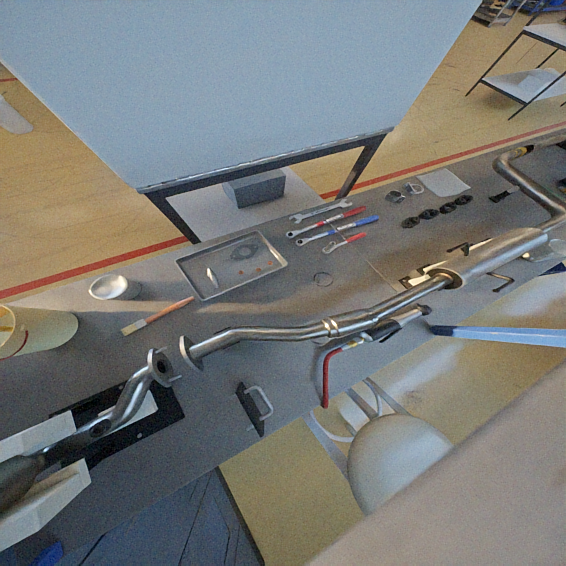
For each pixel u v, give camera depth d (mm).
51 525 356
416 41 504
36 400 429
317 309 561
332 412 1112
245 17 339
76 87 331
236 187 1177
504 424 75
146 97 381
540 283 1581
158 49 331
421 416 1136
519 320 1433
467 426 1133
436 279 505
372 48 474
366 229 695
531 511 51
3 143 1780
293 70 446
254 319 536
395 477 509
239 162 623
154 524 553
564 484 53
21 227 1446
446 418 1141
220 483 879
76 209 1546
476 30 4091
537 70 2860
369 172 1987
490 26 4228
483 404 1186
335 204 725
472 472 65
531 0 4974
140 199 1633
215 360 487
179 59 352
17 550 342
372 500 492
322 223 668
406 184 784
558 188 866
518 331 367
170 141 476
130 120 404
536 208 807
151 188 580
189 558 579
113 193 1638
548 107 2879
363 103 615
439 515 58
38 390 436
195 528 650
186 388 458
